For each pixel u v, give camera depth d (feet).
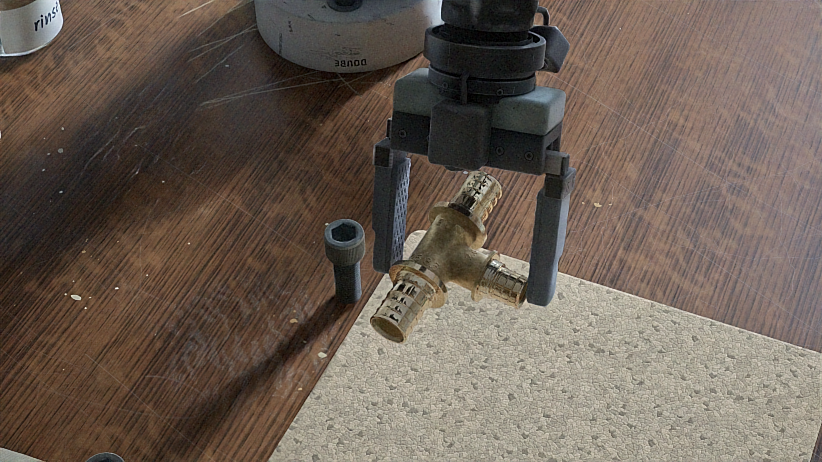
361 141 3.136
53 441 2.569
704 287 2.808
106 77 3.312
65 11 3.500
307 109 3.216
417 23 3.278
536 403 2.598
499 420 2.572
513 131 2.146
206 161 3.098
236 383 2.658
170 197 3.019
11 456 2.544
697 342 2.694
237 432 2.577
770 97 3.218
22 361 2.704
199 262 2.882
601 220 2.947
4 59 3.368
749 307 2.769
